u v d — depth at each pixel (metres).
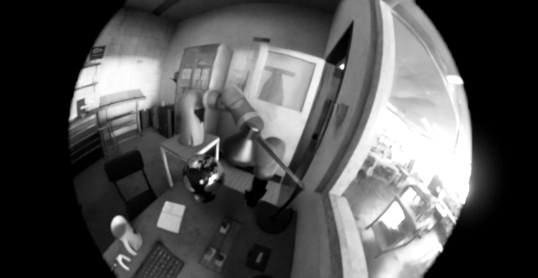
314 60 1.157
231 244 0.339
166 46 1.566
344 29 0.498
